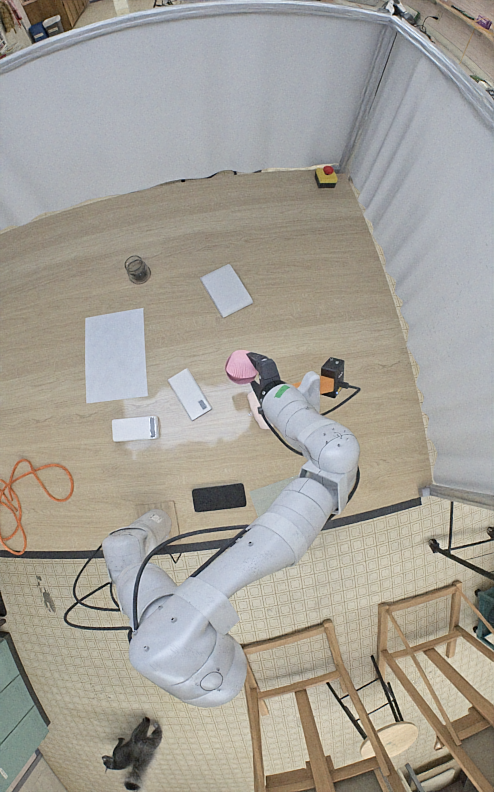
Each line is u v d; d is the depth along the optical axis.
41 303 1.035
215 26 0.503
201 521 0.923
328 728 1.433
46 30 2.374
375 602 1.591
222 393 0.979
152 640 0.239
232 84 0.716
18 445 0.959
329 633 1.479
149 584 0.404
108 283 1.040
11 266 1.064
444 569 1.608
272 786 0.724
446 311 0.767
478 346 0.675
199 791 1.308
